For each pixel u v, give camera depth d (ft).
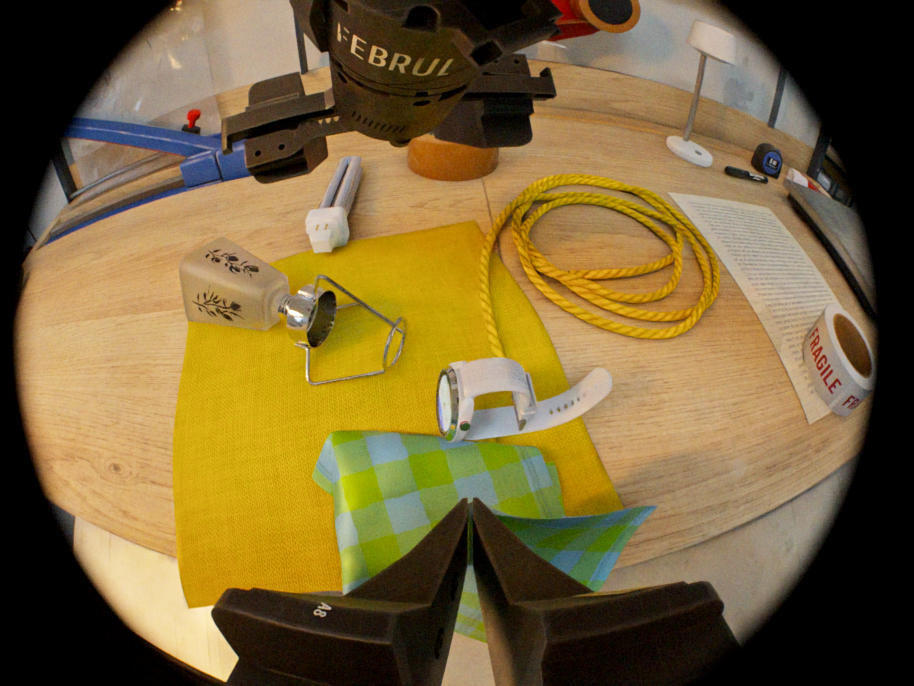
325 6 0.230
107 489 0.638
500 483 0.688
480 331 0.944
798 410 0.756
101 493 0.627
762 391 0.809
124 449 0.717
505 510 0.659
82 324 0.989
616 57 1.778
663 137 1.847
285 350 0.913
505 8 0.228
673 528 0.627
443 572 0.232
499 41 0.217
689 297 1.022
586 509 0.671
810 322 0.958
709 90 1.827
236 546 0.610
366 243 1.152
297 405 0.821
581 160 1.529
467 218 1.231
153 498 0.651
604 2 1.231
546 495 0.684
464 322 0.961
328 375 0.870
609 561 0.590
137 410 0.792
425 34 0.218
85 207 1.734
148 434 0.752
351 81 0.343
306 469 0.730
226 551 0.599
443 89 0.343
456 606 0.279
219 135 1.611
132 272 1.148
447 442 0.736
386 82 0.317
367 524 0.633
